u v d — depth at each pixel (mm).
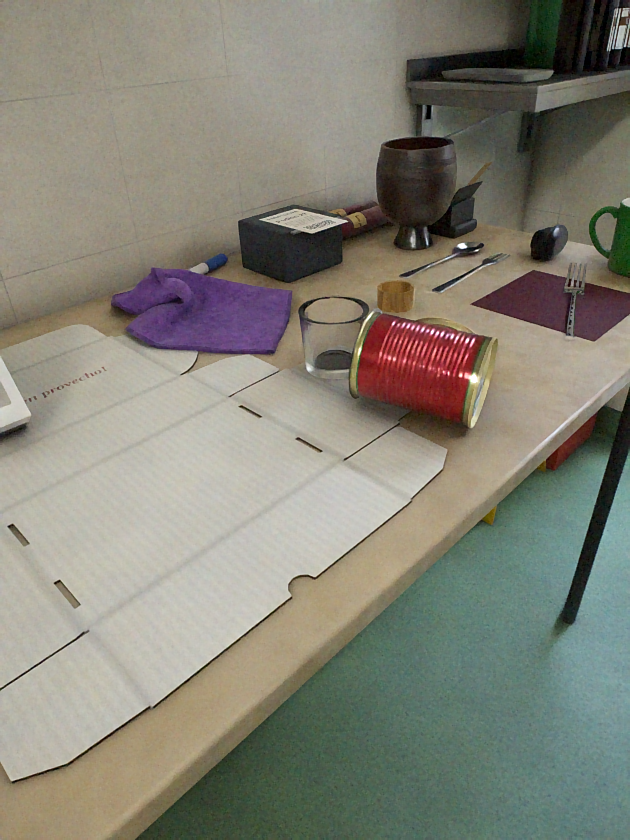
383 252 987
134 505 485
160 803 311
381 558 432
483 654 1216
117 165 824
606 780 1006
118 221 855
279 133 995
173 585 415
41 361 703
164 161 870
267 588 409
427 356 525
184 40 824
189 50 834
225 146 932
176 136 869
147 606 400
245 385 638
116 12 749
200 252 974
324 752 1065
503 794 995
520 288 837
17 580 423
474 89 1070
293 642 377
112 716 337
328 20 979
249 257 925
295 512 471
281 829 965
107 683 354
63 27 714
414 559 431
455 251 978
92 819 296
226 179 956
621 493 1600
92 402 621
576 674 1170
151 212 886
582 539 1468
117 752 323
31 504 491
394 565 426
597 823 953
